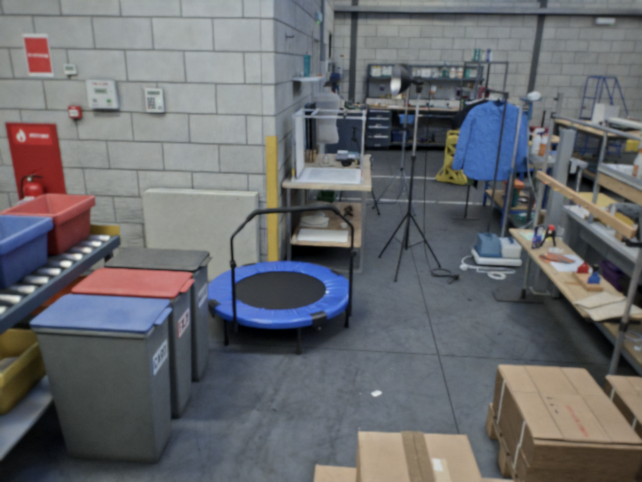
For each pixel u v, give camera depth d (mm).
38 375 2457
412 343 3401
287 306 3369
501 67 10665
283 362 3159
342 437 2537
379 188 7573
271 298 3478
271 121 3905
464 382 2994
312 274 3854
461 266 4618
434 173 8680
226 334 3311
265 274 3866
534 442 1974
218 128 3954
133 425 2269
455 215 6295
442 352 3301
